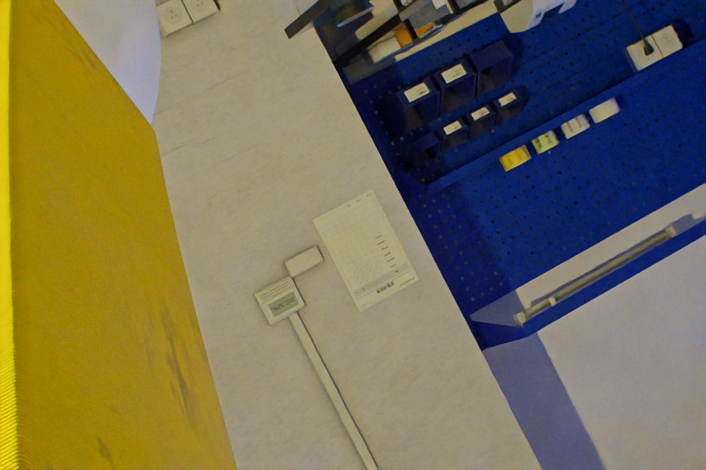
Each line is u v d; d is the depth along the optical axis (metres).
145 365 0.138
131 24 0.208
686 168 7.197
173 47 5.967
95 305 0.135
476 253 6.889
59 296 0.128
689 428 7.095
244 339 5.899
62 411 0.114
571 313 7.019
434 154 6.828
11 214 0.132
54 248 0.135
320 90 6.094
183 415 0.139
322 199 6.043
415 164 6.769
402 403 6.024
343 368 5.982
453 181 6.697
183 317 0.157
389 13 6.321
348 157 6.090
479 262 6.888
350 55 6.617
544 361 6.958
